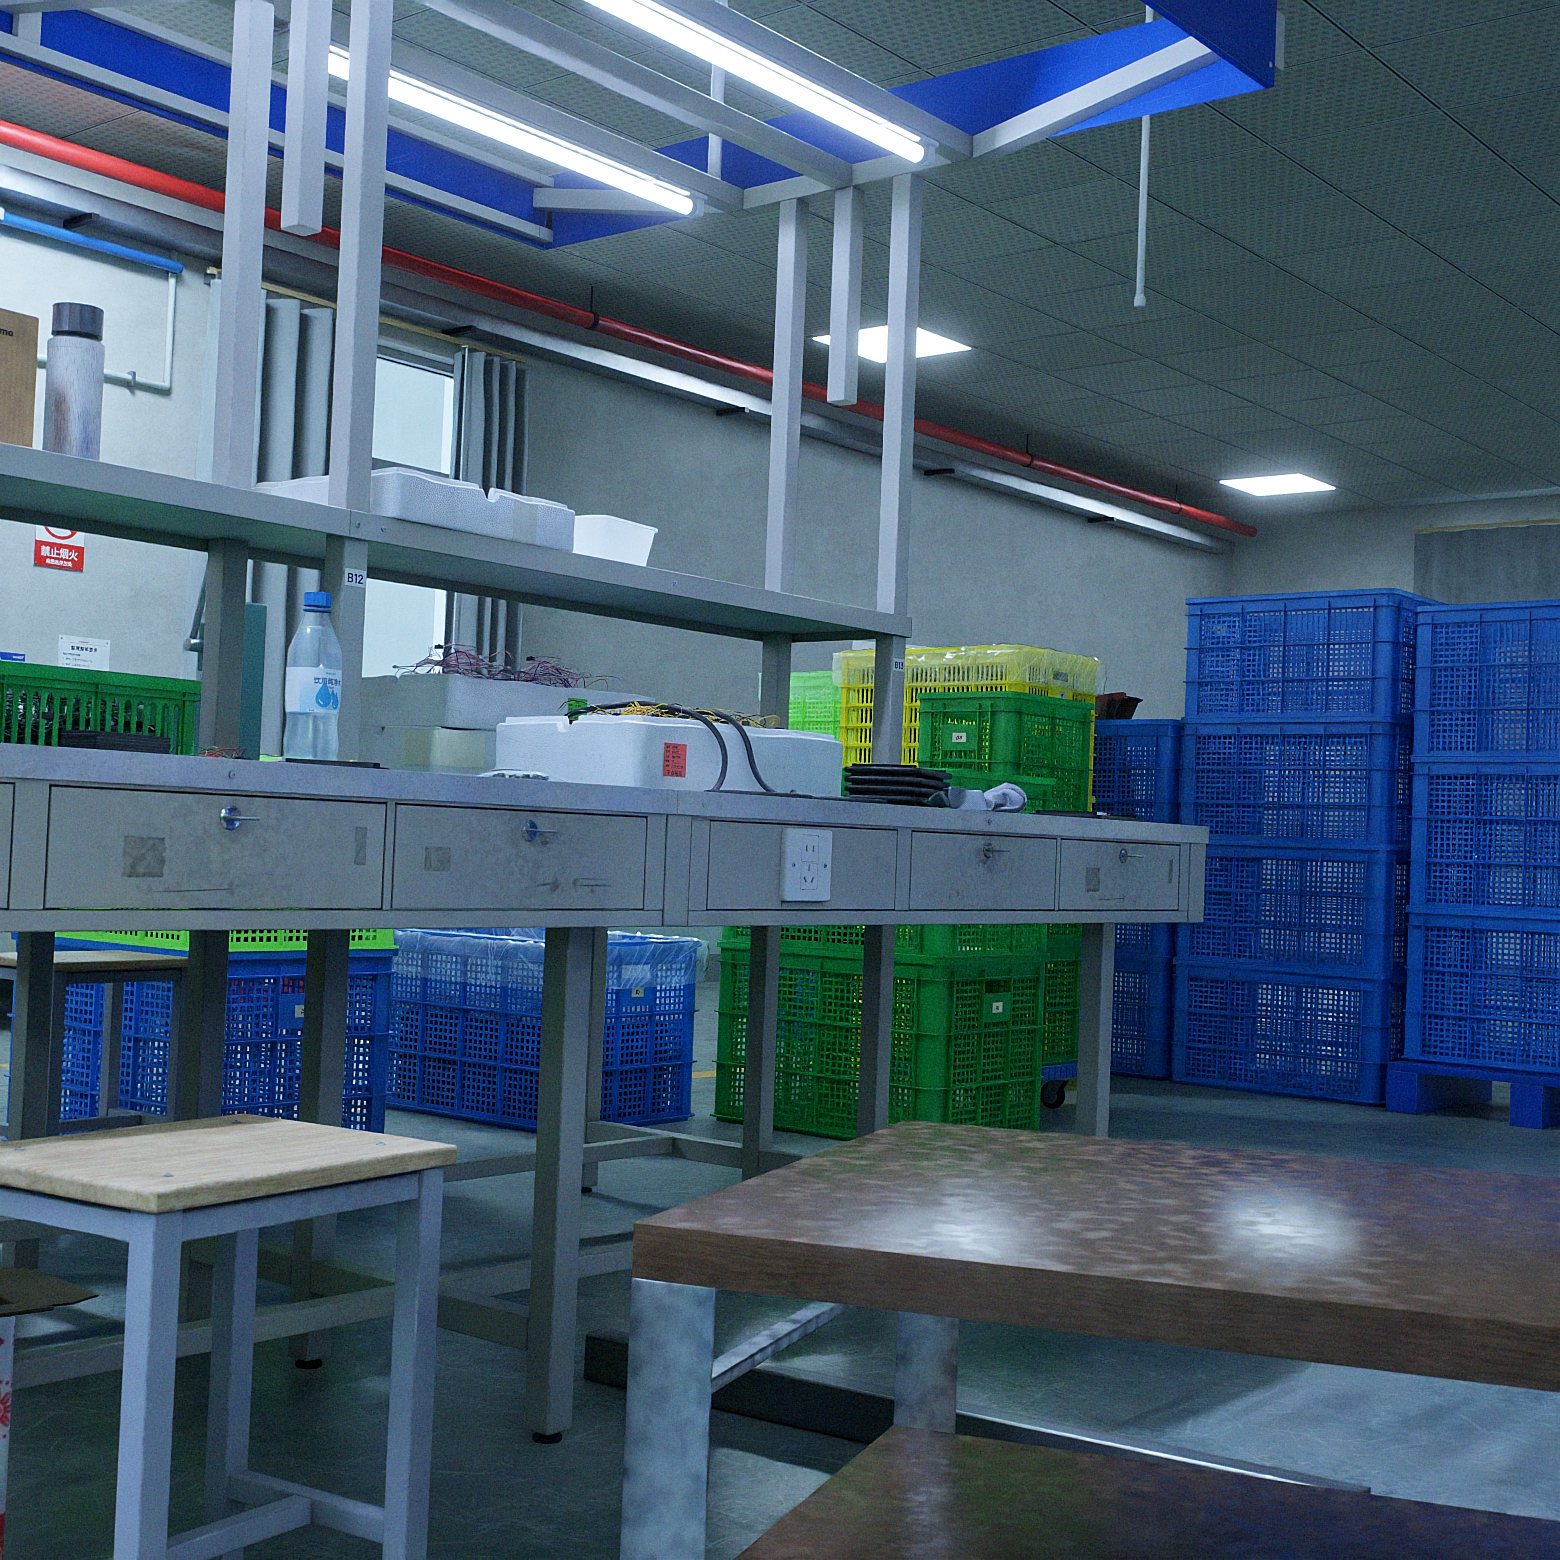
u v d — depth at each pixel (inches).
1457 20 230.05
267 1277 103.87
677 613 137.19
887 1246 50.17
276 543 110.93
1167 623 540.42
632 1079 192.17
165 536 108.47
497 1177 161.42
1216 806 258.02
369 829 74.72
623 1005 190.49
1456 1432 98.75
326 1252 102.47
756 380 389.29
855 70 251.83
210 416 303.61
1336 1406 102.66
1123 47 131.95
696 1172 167.72
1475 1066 225.80
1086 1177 62.26
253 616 127.59
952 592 462.39
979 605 470.96
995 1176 61.76
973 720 223.36
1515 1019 222.94
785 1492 85.53
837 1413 93.70
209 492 96.21
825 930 191.80
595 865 83.89
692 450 393.36
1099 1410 100.17
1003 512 478.42
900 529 139.96
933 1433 72.67
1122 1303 47.48
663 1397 51.47
